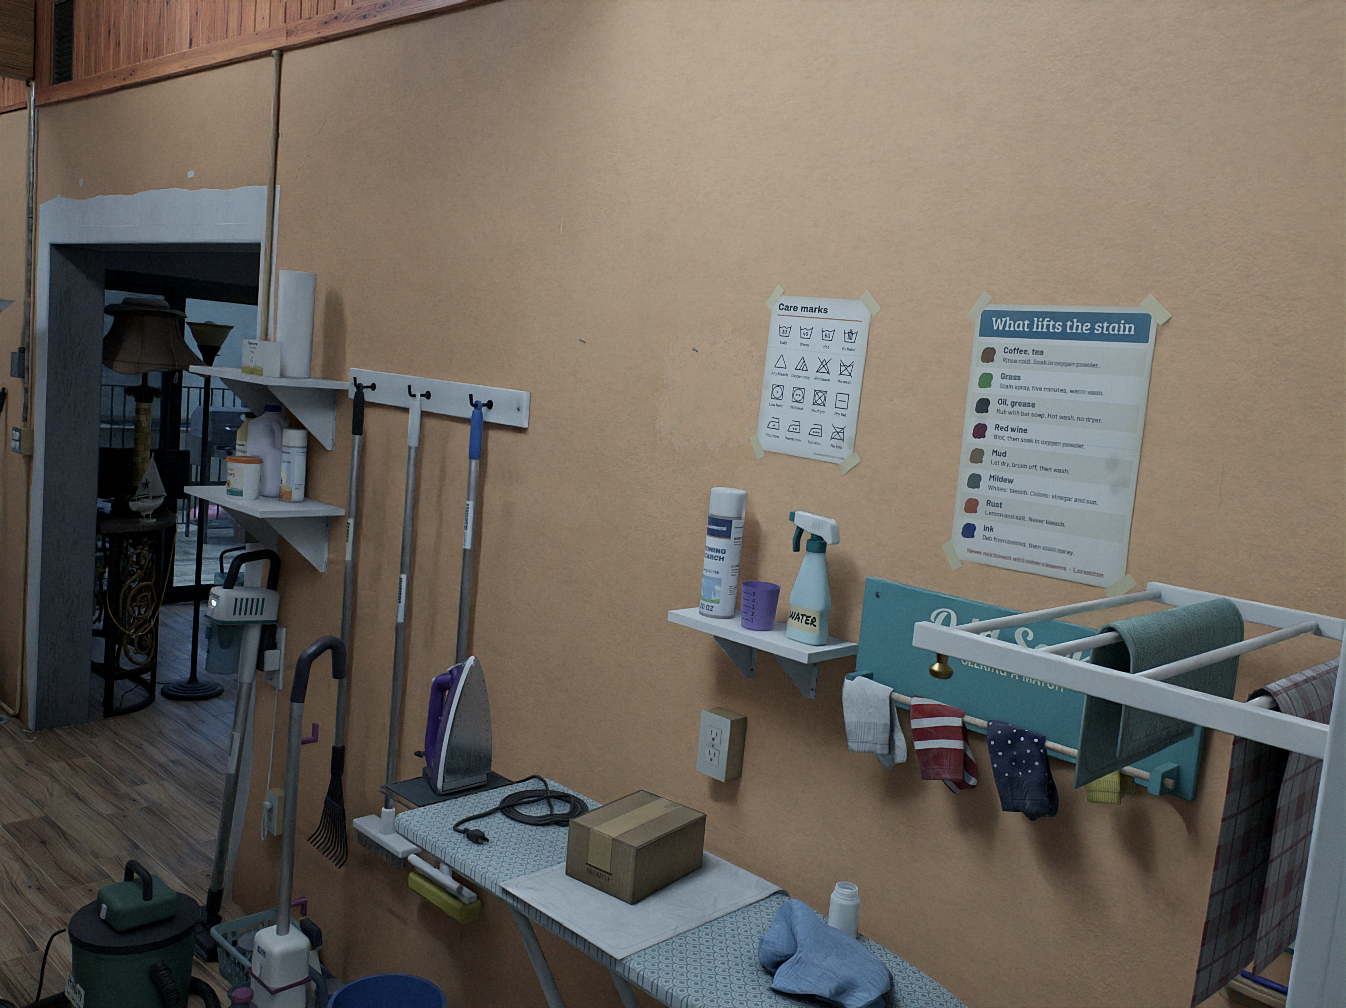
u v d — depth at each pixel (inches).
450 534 109.88
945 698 72.03
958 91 71.50
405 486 115.09
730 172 84.56
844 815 78.43
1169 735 50.73
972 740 71.57
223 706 214.15
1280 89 58.89
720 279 85.42
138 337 201.76
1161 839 63.65
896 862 75.60
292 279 120.71
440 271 110.25
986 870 71.08
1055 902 68.00
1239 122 60.25
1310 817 41.54
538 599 100.85
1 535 203.43
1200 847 62.22
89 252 188.84
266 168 133.92
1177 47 62.36
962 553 71.74
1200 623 52.21
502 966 105.28
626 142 92.14
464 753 91.13
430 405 110.71
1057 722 66.94
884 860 76.25
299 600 130.41
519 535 102.55
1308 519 58.28
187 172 148.58
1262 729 35.67
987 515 70.51
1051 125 67.34
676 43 88.13
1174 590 58.98
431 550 112.12
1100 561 65.65
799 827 81.14
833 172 78.15
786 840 81.98
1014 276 69.09
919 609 73.21
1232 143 60.50
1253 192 59.82
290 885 97.19
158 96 154.23
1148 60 63.44
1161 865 63.68
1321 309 57.73
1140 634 47.65
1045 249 67.70
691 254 87.41
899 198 74.56
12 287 196.89
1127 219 64.34
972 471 71.16
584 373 96.13
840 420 78.00
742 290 83.94
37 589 190.99
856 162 76.84
